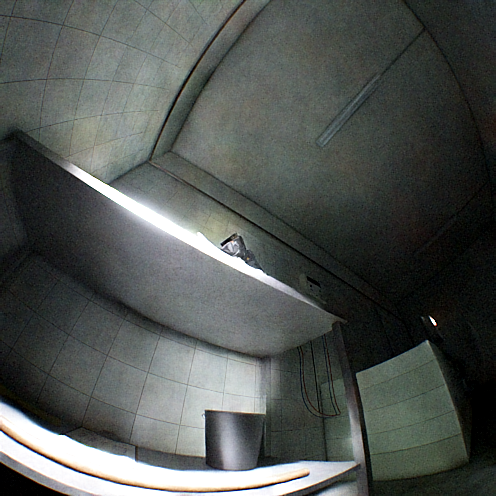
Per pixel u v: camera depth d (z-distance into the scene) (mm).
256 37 1330
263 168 2327
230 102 1821
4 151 230
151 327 809
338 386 1022
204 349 906
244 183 2463
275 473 331
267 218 2546
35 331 412
